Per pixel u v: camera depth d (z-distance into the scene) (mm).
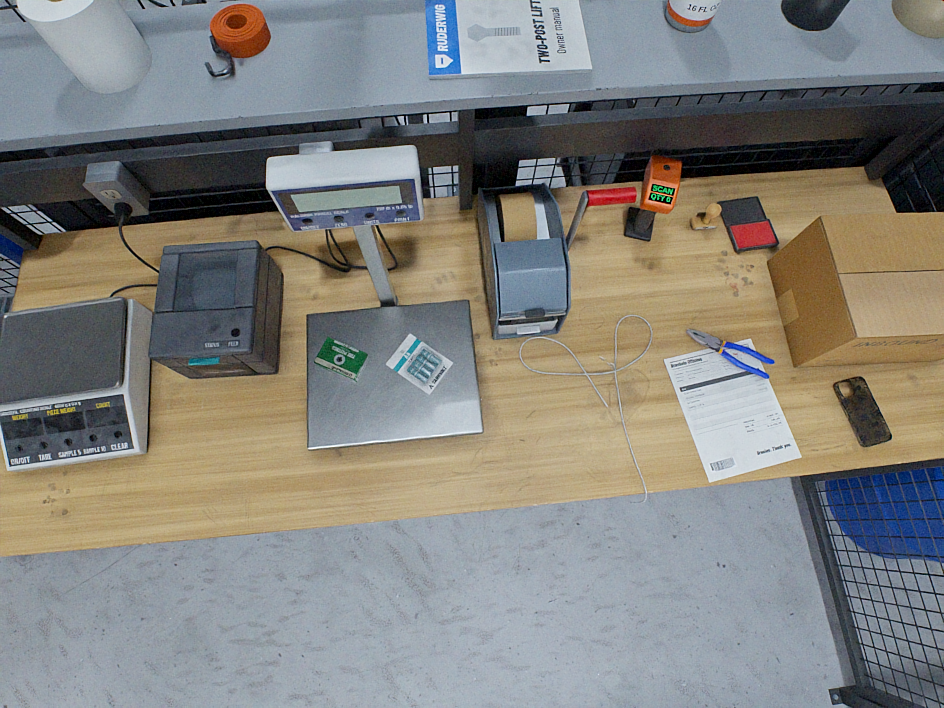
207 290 1044
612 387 1104
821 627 1765
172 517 1015
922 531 1529
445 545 1847
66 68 657
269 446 1061
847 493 1800
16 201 1040
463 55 656
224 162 1005
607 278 1186
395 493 1033
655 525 1872
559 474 1046
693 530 1867
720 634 1759
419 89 645
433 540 1853
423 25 680
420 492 1034
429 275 1185
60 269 1187
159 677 1706
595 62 662
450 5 684
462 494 1033
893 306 951
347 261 1124
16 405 998
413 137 995
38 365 1009
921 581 1812
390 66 657
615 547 1848
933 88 1110
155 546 1838
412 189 705
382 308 1098
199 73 653
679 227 1230
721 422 1081
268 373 1093
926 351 1045
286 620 1766
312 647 1741
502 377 1110
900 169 1333
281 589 1798
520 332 1080
